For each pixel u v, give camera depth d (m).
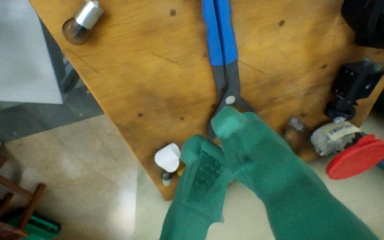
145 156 0.318
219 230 0.374
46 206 1.800
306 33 0.227
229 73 0.233
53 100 0.368
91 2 0.158
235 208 0.399
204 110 0.276
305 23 0.219
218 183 0.096
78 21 0.163
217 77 0.237
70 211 1.931
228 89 0.248
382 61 0.277
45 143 1.316
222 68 0.230
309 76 0.270
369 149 0.284
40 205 1.772
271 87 0.271
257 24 0.209
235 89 0.250
